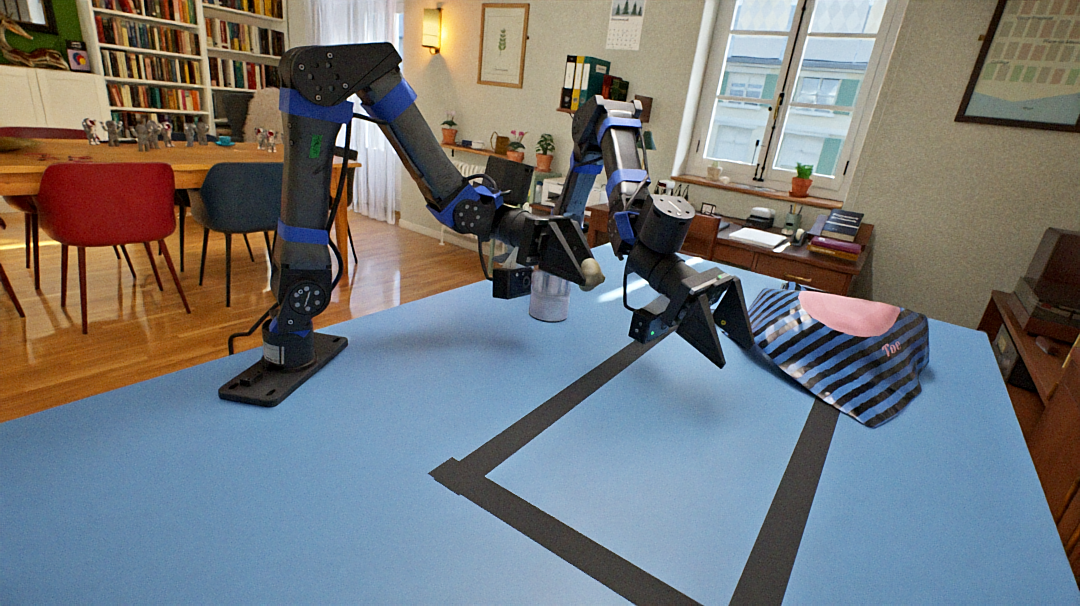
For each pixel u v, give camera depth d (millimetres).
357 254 4012
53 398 1956
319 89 577
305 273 647
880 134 2660
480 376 744
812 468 629
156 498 471
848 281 2275
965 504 598
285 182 620
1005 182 2428
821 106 2963
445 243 4592
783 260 2407
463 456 575
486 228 767
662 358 870
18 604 368
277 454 544
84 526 435
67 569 397
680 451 630
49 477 480
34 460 497
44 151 2504
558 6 3518
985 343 1128
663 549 484
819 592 458
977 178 2482
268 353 669
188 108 4773
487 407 672
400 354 778
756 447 657
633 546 483
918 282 2711
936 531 550
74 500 459
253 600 391
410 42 4362
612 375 793
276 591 400
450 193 722
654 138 3345
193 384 644
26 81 3855
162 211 2498
